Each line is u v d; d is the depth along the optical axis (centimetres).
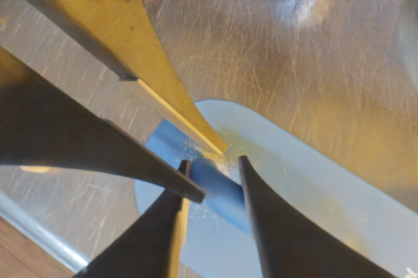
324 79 34.5
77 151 8.7
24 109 7.9
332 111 33.0
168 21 38.2
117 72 10.7
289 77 34.7
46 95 8.3
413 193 29.6
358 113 32.8
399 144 31.4
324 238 9.7
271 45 36.4
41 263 102.5
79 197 30.3
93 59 36.4
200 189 11.8
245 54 36.1
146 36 10.5
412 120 32.4
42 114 8.1
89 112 9.1
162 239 10.2
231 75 35.0
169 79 11.1
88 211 29.8
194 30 37.6
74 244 28.7
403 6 38.1
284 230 10.2
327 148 31.5
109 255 9.5
